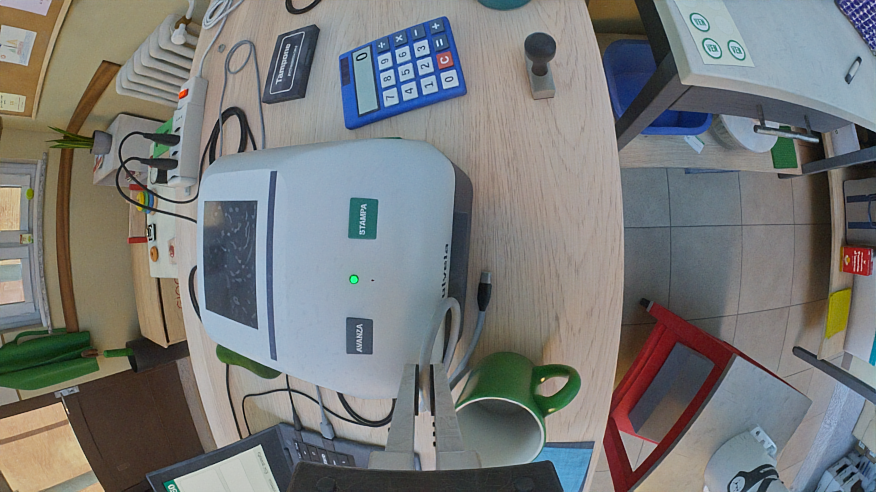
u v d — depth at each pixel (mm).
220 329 208
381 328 184
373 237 180
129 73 543
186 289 459
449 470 87
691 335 538
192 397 1724
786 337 672
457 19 296
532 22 272
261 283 189
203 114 430
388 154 179
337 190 178
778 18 135
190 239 447
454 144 304
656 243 879
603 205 264
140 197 883
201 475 261
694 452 375
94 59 501
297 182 178
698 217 823
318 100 352
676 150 711
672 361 651
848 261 388
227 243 198
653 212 878
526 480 78
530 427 241
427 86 292
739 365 354
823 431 473
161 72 618
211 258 206
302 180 178
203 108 428
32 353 571
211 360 446
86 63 491
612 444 606
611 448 598
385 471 85
